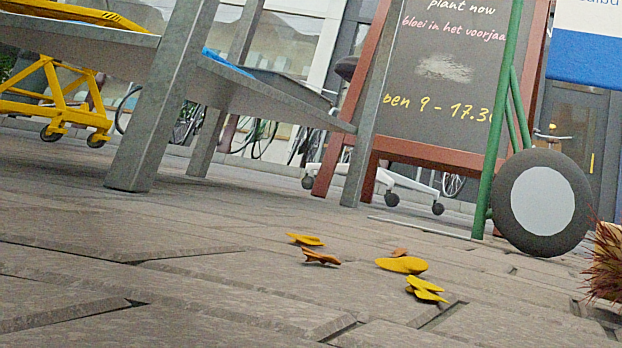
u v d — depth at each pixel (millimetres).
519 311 453
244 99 1351
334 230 804
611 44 2410
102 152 2750
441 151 1913
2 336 199
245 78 1118
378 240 802
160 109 848
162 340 217
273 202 1198
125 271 319
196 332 233
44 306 239
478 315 396
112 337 212
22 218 444
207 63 1002
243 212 813
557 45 2440
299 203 1337
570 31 2451
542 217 1200
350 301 350
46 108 3066
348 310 330
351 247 630
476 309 417
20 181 730
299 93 1483
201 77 1109
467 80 2040
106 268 319
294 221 826
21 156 1282
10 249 335
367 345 260
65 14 3471
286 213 941
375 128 1739
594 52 2409
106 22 3216
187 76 887
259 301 302
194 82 1208
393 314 341
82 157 1813
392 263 511
